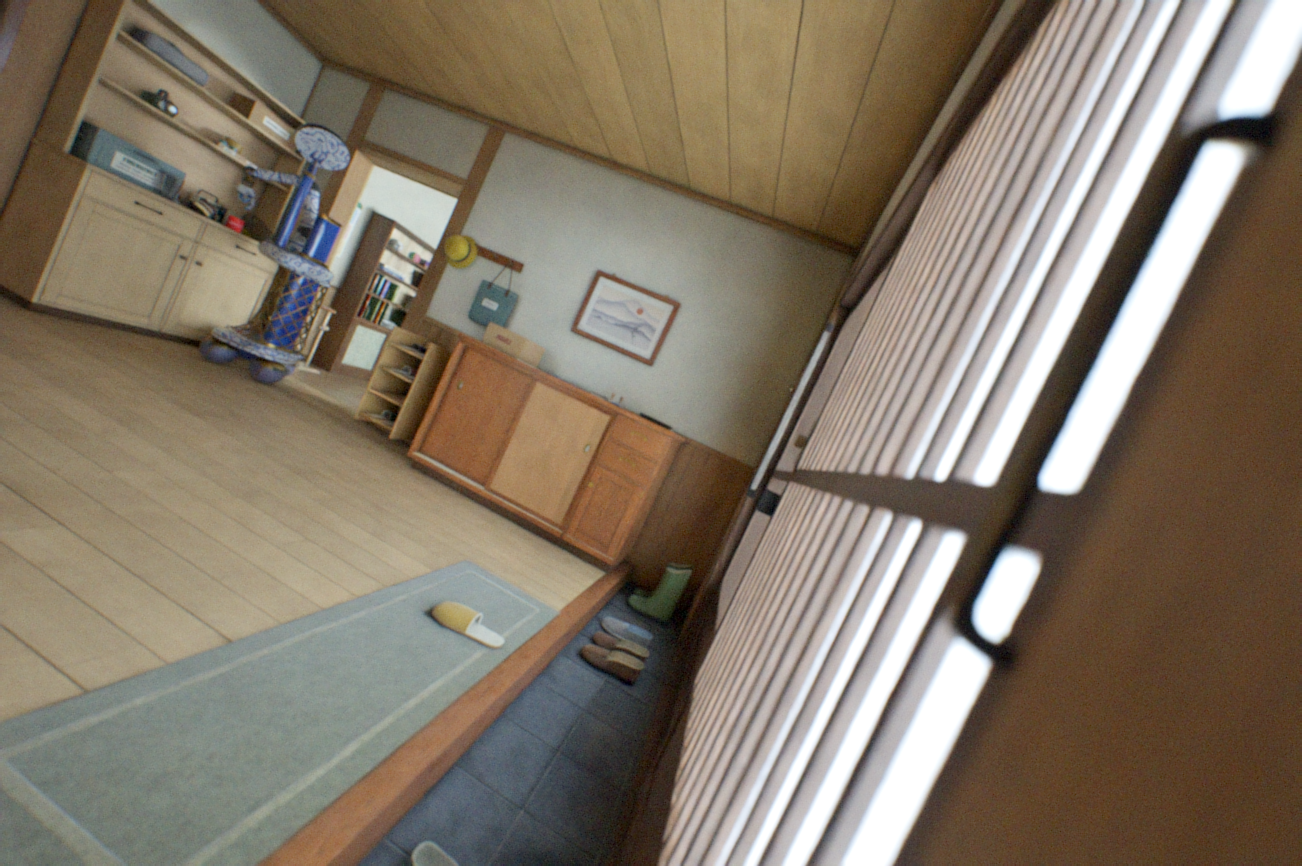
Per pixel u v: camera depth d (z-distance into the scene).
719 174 2.463
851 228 2.398
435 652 1.213
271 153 3.209
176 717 0.775
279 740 0.814
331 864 0.695
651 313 2.758
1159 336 0.187
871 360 0.862
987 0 1.195
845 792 0.263
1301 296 0.103
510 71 2.417
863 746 0.267
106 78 2.286
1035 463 0.171
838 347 1.894
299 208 2.760
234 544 1.277
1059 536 0.190
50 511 1.093
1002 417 0.308
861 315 1.641
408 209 4.396
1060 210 0.365
